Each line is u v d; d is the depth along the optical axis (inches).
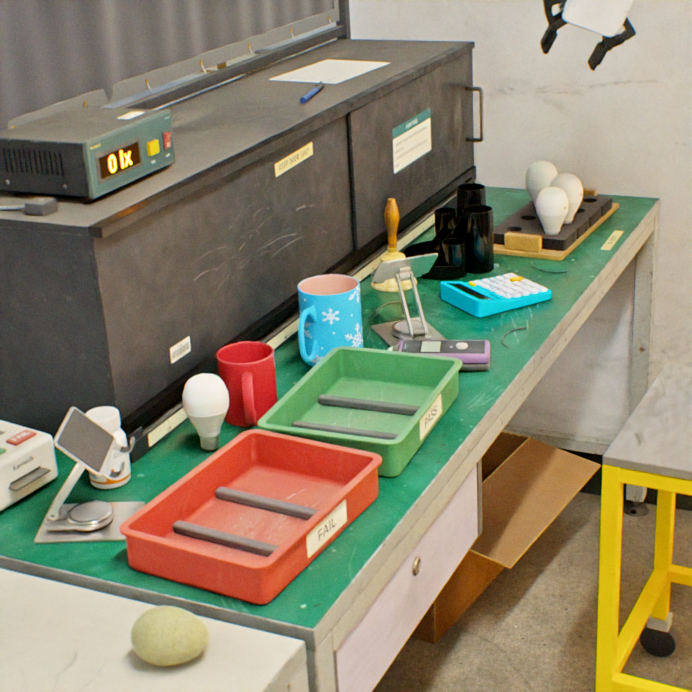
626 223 99.53
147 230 65.68
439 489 63.75
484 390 72.20
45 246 63.06
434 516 63.68
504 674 95.73
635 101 104.48
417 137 96.71
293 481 63.13
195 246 70.17
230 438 68.32
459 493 67.62
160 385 68.65
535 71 107.13
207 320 72.33
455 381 70.67
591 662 96.49
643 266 106.75
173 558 54.86
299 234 81.53
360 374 73.77
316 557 56.77
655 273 107.68
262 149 74.59
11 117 72.27
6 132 66.86
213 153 73.84
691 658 96.27
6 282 65.13
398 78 91.98
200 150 74.71
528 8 105.34
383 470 63.03
